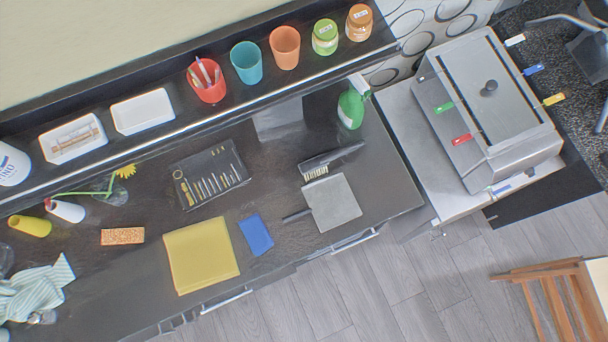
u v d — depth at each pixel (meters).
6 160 0.878
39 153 0.964
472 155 1.292
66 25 0.799
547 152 1.246
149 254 1.281
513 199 1.886
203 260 1.259
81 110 0.991
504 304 2.096
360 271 2.148
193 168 1.341
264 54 1.024
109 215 1.315
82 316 1.237
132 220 1.310
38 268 1.257
